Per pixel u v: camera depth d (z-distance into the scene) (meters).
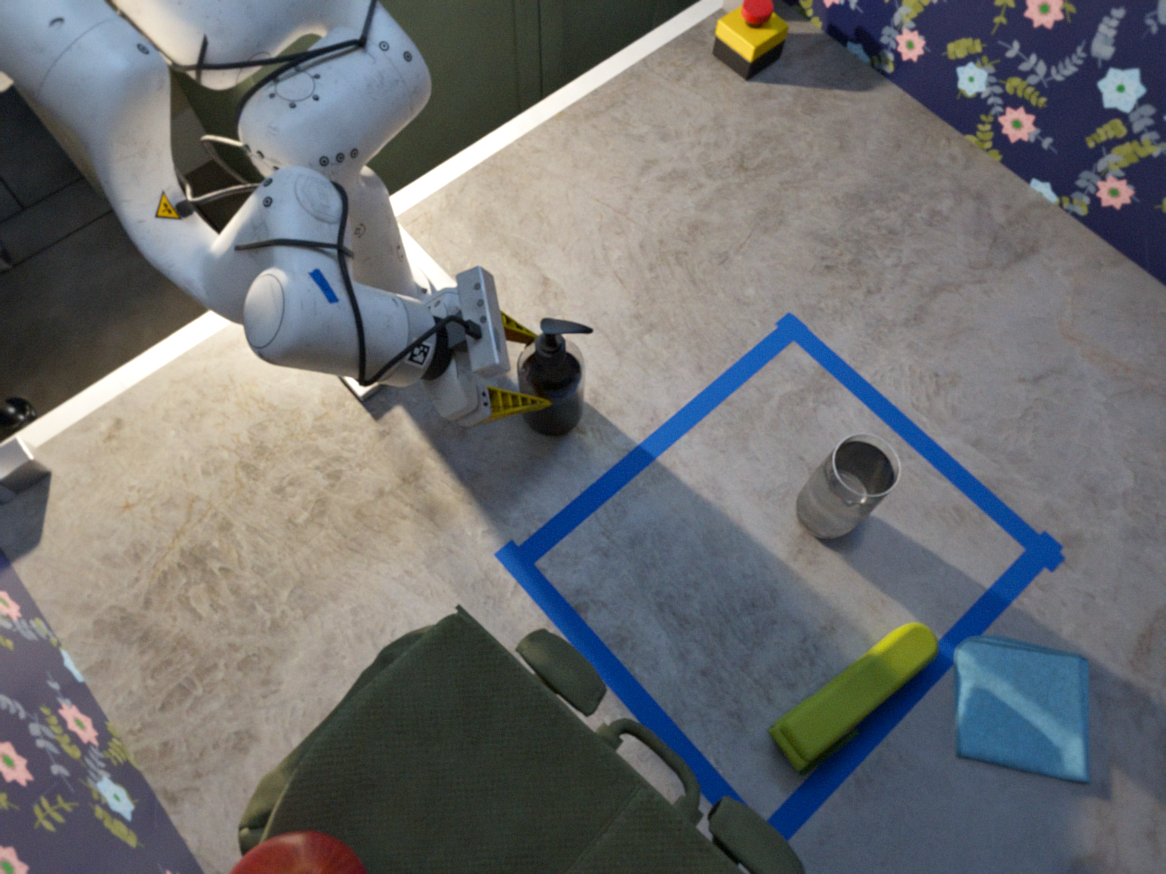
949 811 0.754
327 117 0.655
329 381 0.915
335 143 0.664
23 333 1.860
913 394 0.924
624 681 0.794
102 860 0.594
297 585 0.824
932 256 1.000
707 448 0.893
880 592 0.834
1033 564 0.849
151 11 0.622
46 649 0.759
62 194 2.016
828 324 0.958
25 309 1.885
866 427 0.907
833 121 1.082
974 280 0.987
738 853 0.423
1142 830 0.752
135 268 1.936
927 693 0.796
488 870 0.398
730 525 0.859
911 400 0.921
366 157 0.703
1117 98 0.898
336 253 0.608
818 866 0.734
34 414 1.768
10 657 0.687
